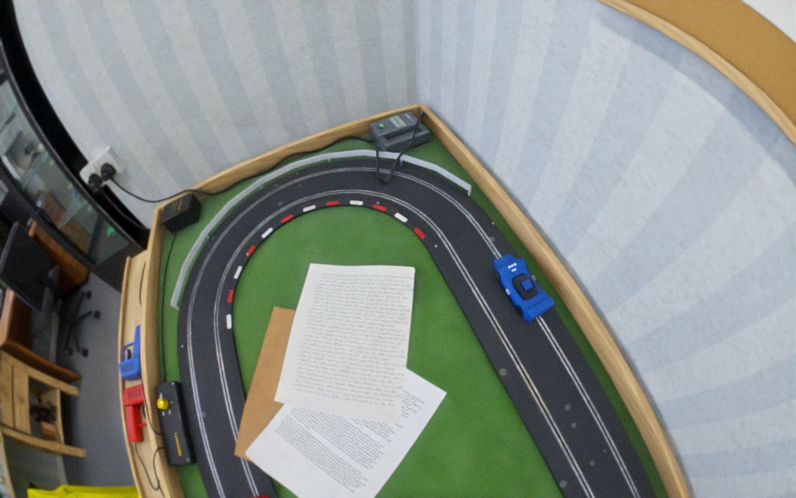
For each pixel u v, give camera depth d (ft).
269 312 1.700
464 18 1.569
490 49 1.520
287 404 1.373
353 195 2.173
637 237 1.104
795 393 0.285
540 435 1.242
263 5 1.536
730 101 0.464
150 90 1.521
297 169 2.418
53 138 1.047
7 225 1.857
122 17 0.898
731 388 0.646
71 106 1.040
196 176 2.397
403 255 1.903
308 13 1.761
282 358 1.524
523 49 1.280
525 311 1.563
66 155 1.262
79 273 4.079
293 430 1.297
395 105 2.879
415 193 2.161
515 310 1.642
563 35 1.001
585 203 1.371
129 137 1.670
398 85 2.694
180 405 1.270
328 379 1.463
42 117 0.825
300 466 1.188
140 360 1.326
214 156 2.356
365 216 2.091
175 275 1.857
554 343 1.526
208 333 1.583
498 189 2.001
